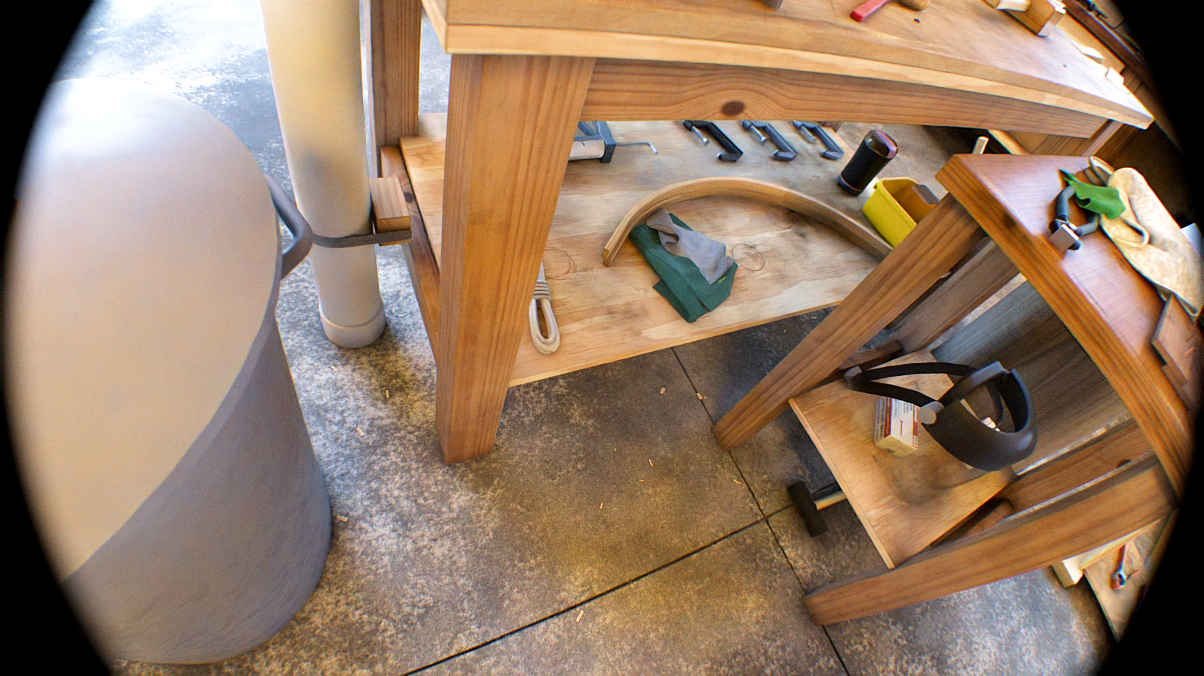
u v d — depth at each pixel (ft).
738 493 3.637
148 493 0.838
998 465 2.385
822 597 3.128
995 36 2.109
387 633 2.602
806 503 3.600
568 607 2.930
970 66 1.694
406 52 3.033
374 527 2.887
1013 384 2.745
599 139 3.799
